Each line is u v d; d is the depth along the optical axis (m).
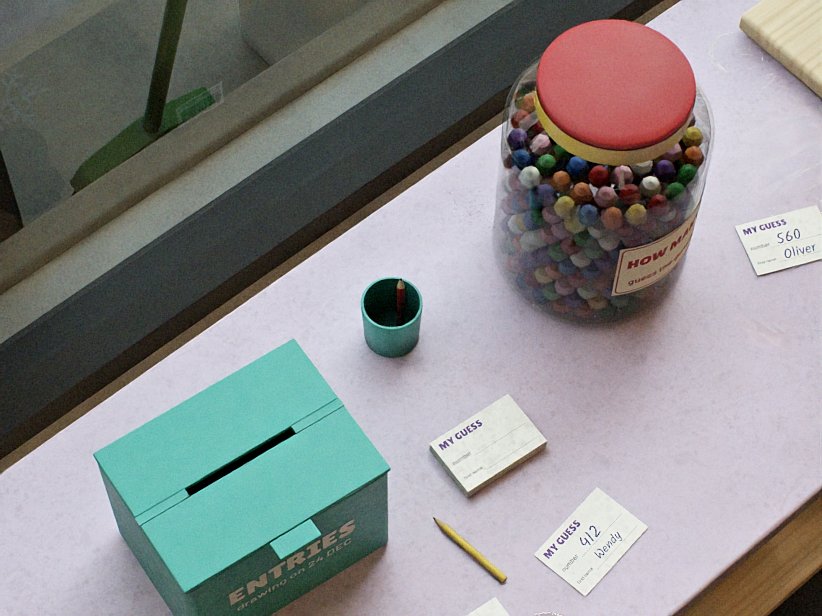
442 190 1.857
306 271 1.808
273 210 2.161
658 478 1.697
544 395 1.741
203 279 2.113
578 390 1.743
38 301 2.149
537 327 1.778
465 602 1.635
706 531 1.671
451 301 1.792
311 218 2.156
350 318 1.782
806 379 1.751
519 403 1.736
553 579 1.646
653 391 1.743
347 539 1.594
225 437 1.543
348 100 2.299
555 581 1.645
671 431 1.722
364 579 1.645
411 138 2.215
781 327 1.779
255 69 2.887
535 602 1.635
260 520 1.505
